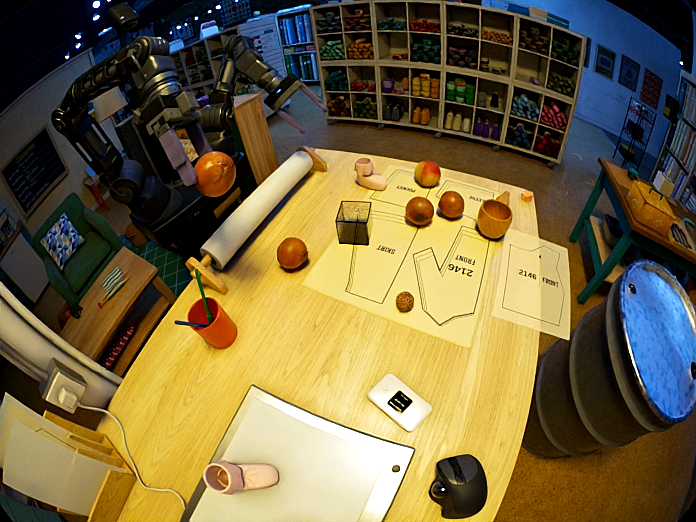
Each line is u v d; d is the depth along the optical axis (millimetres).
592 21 1999
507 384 424
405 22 2046
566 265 577
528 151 2446
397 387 445
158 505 284
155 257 2079
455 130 2740
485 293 564
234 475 291
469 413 404
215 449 391
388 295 592
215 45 2944
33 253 1756
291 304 601
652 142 2728
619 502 404
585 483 638
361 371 487
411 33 2163
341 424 409
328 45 2531
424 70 2652
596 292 1400
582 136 3103
